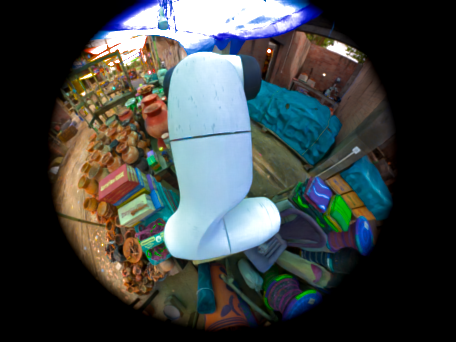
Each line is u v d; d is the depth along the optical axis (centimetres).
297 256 51.9
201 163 8.6
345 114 139.4
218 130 8.1
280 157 173.5
